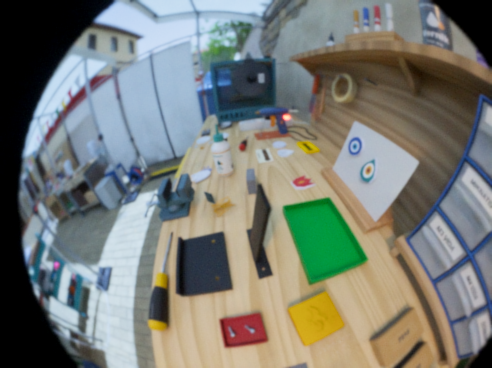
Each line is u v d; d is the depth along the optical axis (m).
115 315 0.523
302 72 0.866
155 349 0.109
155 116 1.491
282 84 1.281
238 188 0.378
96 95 0.737
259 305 0.188
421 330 0.096
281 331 0.159
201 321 0.163
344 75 0.342
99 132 0.814
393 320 0.140
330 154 0.513
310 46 0.636
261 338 0.150
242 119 0.847
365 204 0.296
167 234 0.274
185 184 0.275
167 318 0.155
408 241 0.194
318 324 0.147
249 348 0.140
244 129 0.707
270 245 0.262
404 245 0.194
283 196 0.353
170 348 0.119
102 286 0.628
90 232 1.061
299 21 0.567
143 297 0.727
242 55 3.353
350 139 0.333
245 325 0.161
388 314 0.152
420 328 0.100
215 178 0.414
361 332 0.143
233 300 0.192
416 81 0.149
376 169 0.262
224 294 0.198
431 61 0.066
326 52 0.265
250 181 0.334
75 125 0.719
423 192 0.244
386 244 0.247
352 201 0.312
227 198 0.352
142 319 0.601
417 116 0.203
